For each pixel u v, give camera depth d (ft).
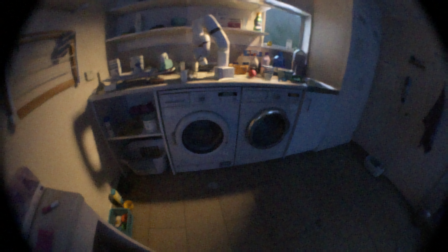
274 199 3.677
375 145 4.621
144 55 3.762
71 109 1.651
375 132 4.611
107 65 2.913
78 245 0.451
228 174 4.476
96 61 2.331
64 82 1.324
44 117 0.912
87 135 2.206
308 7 3.825
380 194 3.137
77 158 1.769
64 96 1.403
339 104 4.371
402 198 2.502
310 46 4.857
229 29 3.406
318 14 3.754
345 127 5.359
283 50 4.843
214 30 2.339
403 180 2.751
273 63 4.145
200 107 3.310
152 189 3.672
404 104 2.764
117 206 2.873
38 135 0.770
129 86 2.716
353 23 2.553
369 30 2.730
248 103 3.570
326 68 4.371
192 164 4.262
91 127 2.381
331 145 5.767
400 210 2.112
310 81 5.281
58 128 1.278
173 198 3.524
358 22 2.537
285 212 3.286
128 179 3.804
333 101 4.183
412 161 2.399
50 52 0.753
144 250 1.856
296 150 5.051
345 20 2.748
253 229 2.904
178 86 2.788
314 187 3.969
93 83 2.372
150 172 4.079
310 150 5.698
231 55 4.559
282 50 4.802
